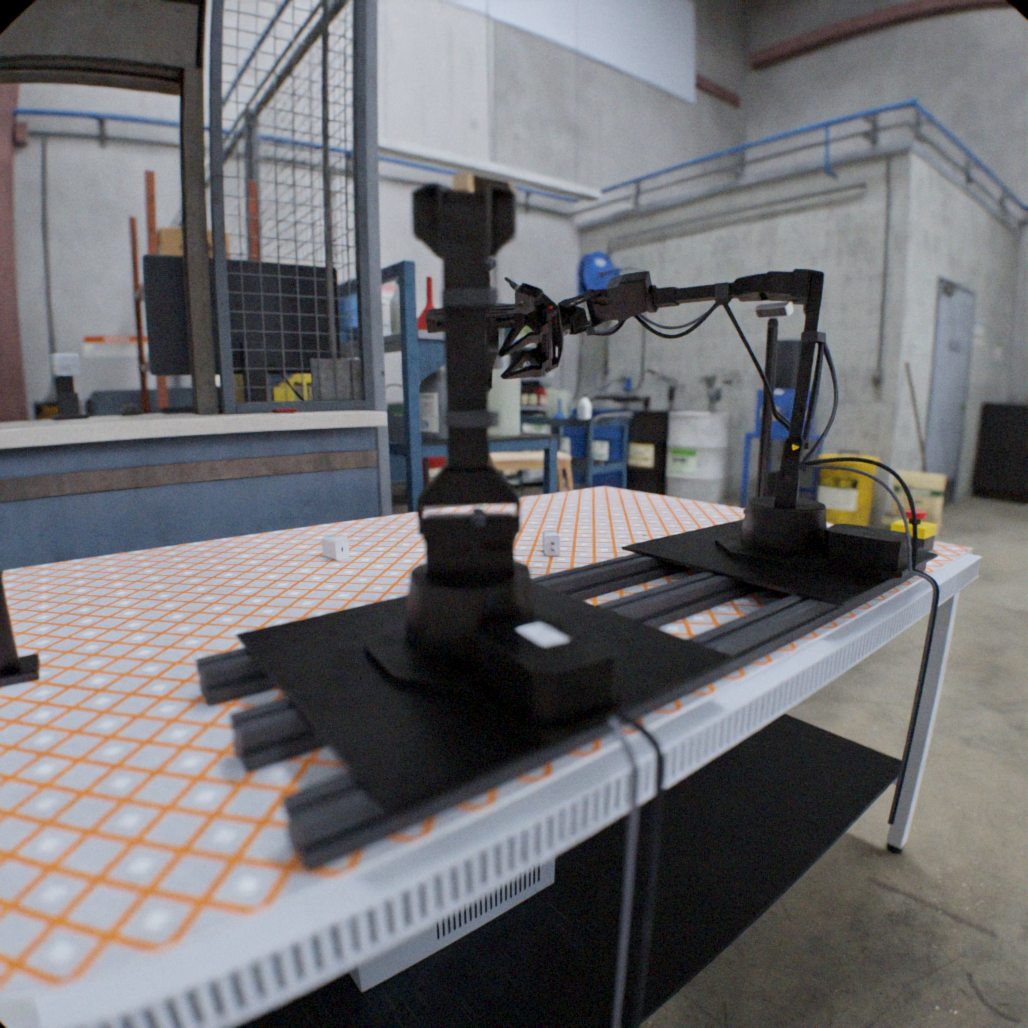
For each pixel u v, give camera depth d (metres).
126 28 1.282
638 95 7.443
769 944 1.141
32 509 1.277
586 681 0.478
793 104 8.131
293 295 1.650
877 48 7.045
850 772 1.334
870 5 6.947
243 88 4.817
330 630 0.682
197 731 0.554
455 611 0.568
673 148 7.970
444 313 0.554
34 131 3.938
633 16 7.093
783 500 0.965
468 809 0.455
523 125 6.534
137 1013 0.283
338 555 1.135
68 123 4.104
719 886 1.024
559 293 7.246
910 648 2.538
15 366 3.896
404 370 2.048
